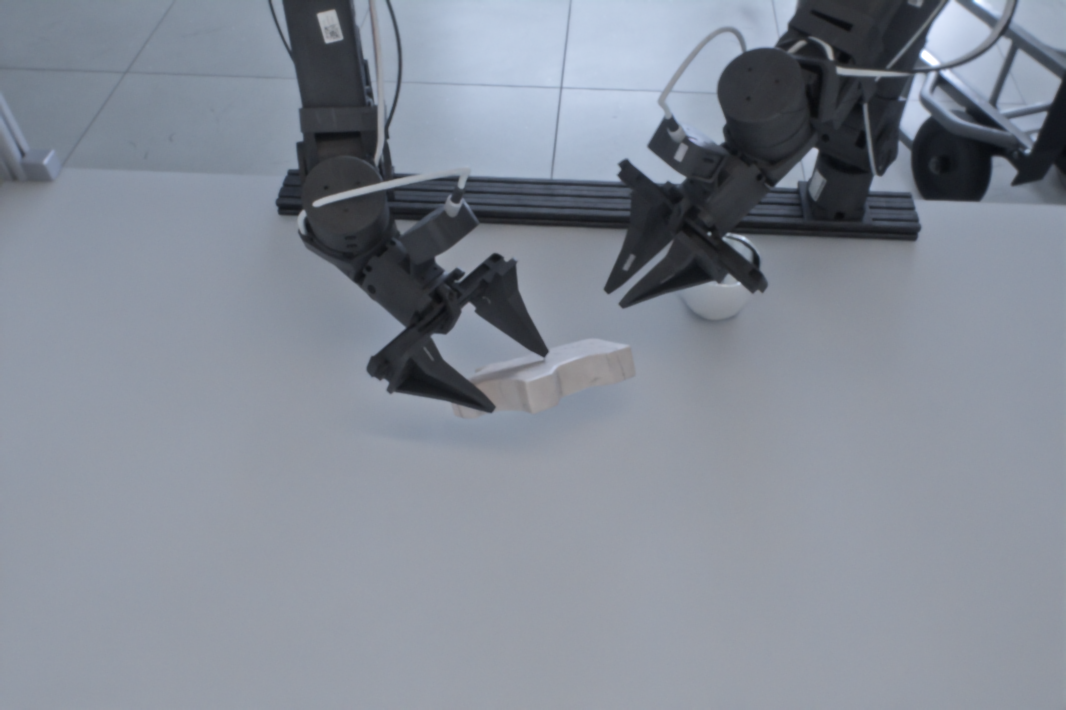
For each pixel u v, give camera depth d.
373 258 0.736
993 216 1.007
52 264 0.976
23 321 0.921
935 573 0.726
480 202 1.004
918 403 0.838
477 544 0.748
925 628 0.696
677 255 0.736
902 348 0.882
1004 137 2.065
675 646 0.689
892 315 0.911
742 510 0.766
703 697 0.663
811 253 0.972
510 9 3.006
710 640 0.692
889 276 0.947
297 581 0.728
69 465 0.805
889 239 0.982
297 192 1.019
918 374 0.860
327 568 0.736
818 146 0.904
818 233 0.983
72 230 1.012
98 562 0.742
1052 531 0.749
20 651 0.693
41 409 0.847
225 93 2.703
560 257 0.973
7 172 1.062
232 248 0.989
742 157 0.738
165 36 2.922
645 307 0.923
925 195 2.310
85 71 2.795
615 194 1.009
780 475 0.788
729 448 0.808
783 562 0.734
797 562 0.734
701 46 0.652
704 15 2.964
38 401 0.853
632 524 0.758
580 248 0.982
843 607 0.708
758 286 0.716
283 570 0.735
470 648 0.690
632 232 0.768
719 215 0.737
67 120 2.623
